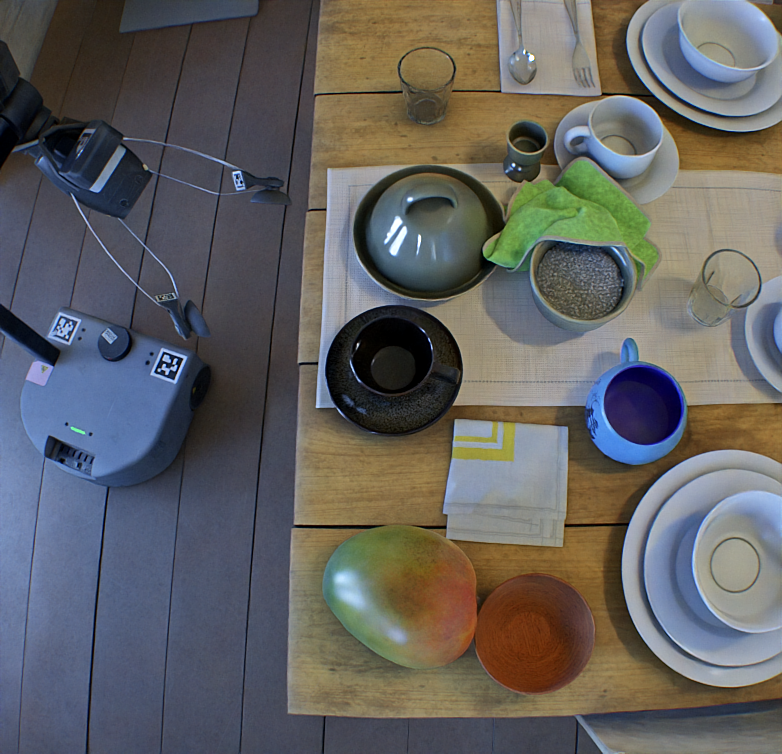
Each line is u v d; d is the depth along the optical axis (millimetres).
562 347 853
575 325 812
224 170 1826
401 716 744
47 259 1782
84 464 1507
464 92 965
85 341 1534
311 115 1861
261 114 1871
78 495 1599
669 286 868
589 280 821
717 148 924
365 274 892
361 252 881
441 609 667
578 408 831
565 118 921
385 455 827
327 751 1417
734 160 917
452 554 702
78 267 1769
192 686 1467
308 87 1889
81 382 1507
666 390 809
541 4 1001
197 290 1731
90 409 1489
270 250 1751
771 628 666
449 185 829
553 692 742
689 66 950
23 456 1633
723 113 907
